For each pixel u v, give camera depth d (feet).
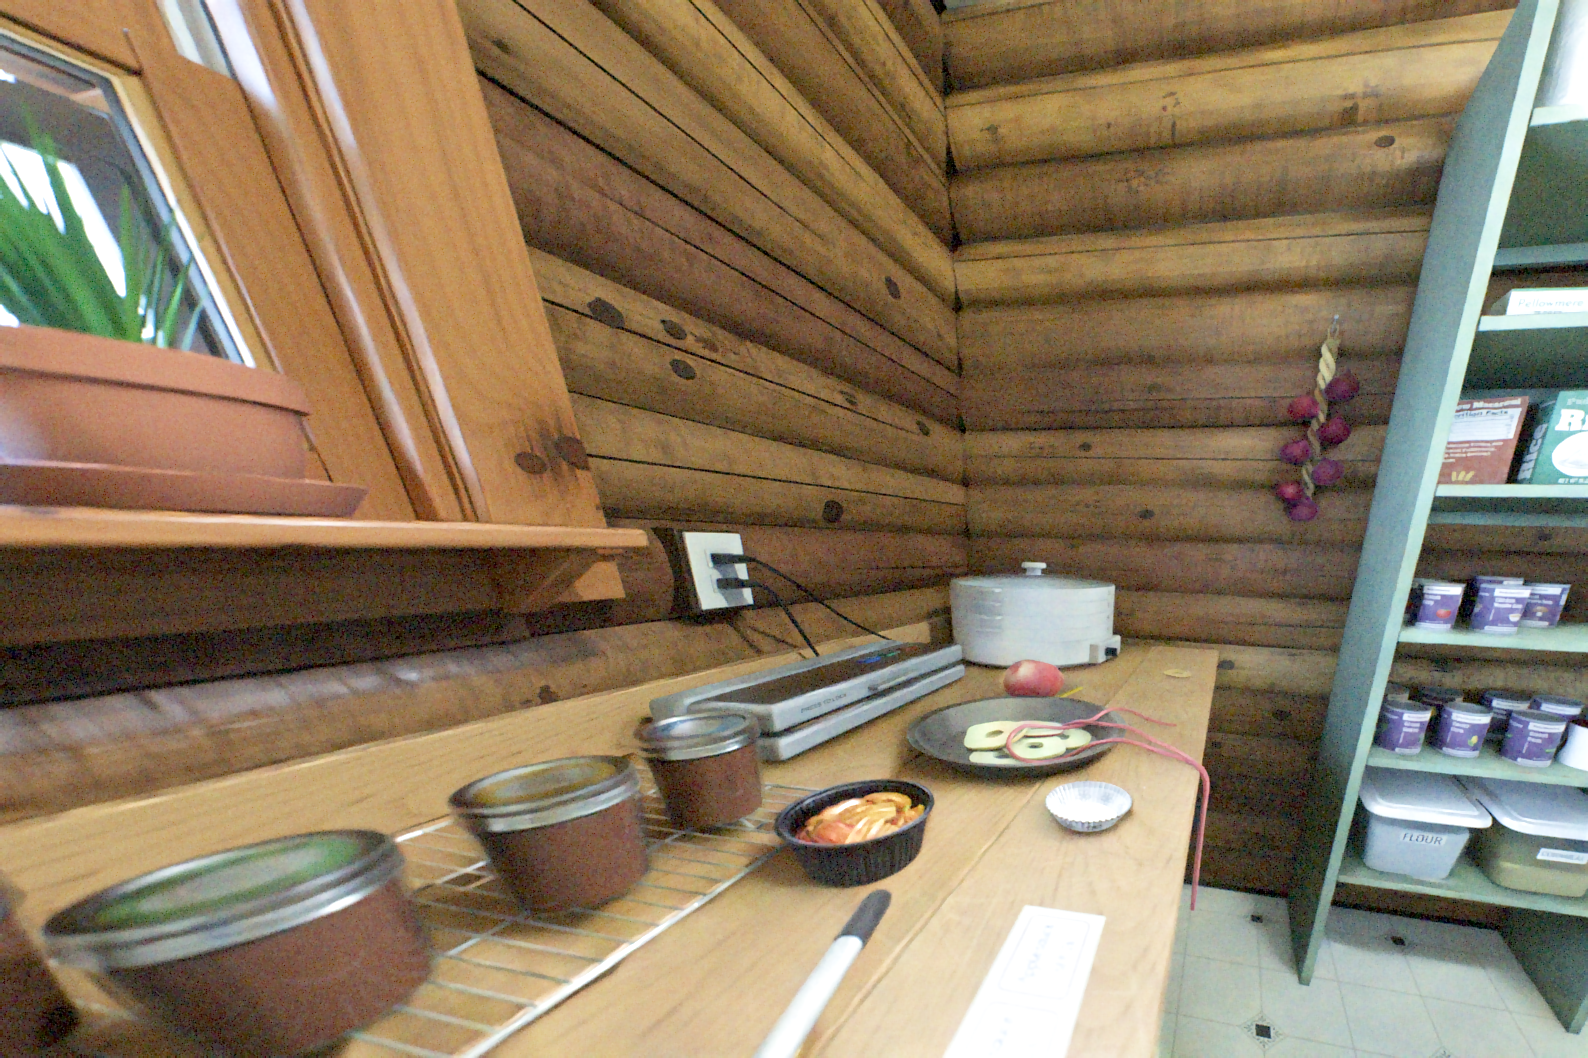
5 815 0.937
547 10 1.481
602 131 1.667
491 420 1.423
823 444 2.694
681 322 1.951
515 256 1.428
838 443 2.771
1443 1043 3.348
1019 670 2.380
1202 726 2.277
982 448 3.875
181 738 1.092
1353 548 3.654
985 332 3.600
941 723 2.054
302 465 1.002
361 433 1.324
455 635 1.479
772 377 2.314
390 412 1.321
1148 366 3.520
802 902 1.105
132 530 0.781
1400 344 3.197
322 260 1.212
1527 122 2.058
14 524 0.705
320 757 1.196
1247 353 3.384
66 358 0.761
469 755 1.418
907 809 1.277
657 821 1.398
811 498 2.602
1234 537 3.771
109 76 1.007
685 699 1.747
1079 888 1.177
